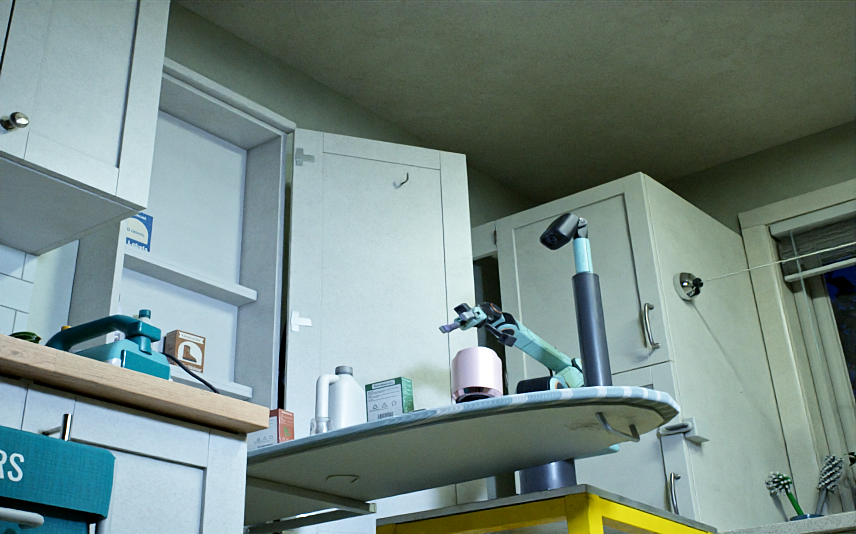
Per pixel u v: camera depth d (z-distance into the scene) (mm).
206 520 1652
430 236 2894
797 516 3093
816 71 3391
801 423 3327
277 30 3143
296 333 2625
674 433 2884
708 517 2807
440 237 2903
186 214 2740
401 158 2987
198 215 2770
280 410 2057
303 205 2810
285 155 2911
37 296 2349
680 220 3369
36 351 1491
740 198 3780
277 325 2655
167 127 2803
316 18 3099
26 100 2077
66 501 1214
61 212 2202
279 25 3123
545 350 2480
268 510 2266
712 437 2990
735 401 3183
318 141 2924
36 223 2241
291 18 3096
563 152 3785
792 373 3407
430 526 1996
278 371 2732
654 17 3133
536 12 3100
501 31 3173
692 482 2816
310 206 2815
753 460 3127
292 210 2792
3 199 2149
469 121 3595
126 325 1724
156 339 1725
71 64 2204
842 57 3329
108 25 2319
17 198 2147
